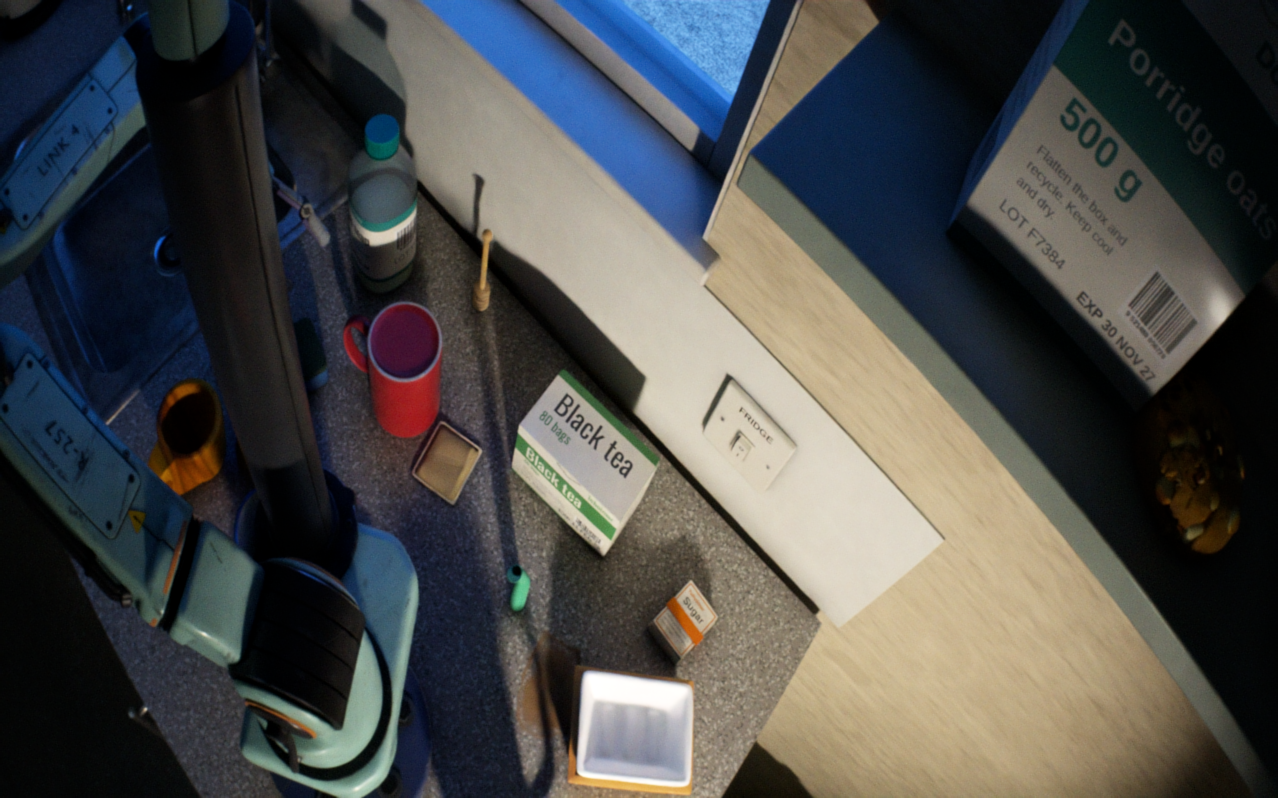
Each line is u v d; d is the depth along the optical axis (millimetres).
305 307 839
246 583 384
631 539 829
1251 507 358
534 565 787
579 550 808
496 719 706
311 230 640
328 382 809
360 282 874
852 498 722
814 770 1081
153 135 232
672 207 695
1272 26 194
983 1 411
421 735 637
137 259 975
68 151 351
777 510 811
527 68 728
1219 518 295
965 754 808
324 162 932
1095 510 312
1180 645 295
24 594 1286
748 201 631
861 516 726
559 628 765
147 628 629
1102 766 653
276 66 915
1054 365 345
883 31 432
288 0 965
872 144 375
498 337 893
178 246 281
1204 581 316
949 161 391
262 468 418
